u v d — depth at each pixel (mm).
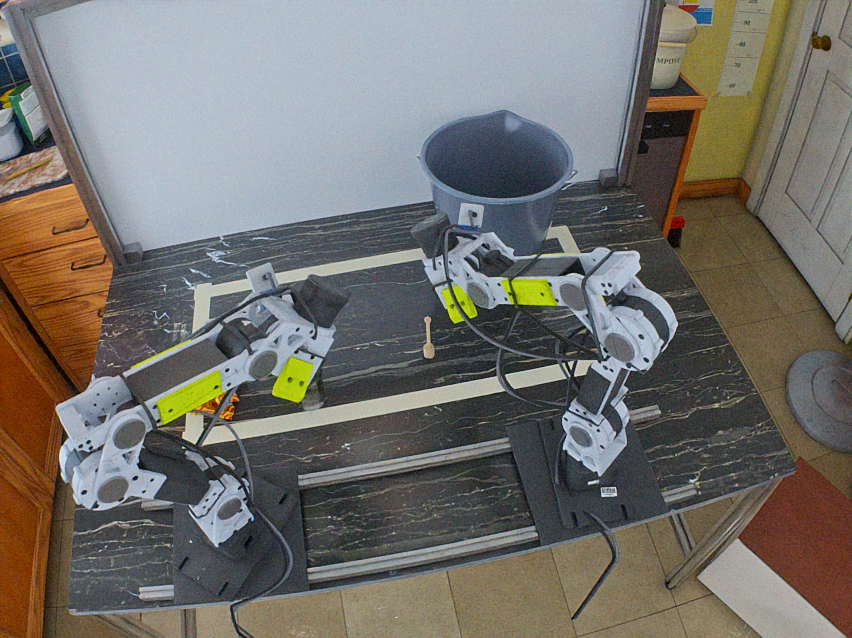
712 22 2046
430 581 1667
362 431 1134
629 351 725
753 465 1047
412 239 1467
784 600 1322
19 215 1453
